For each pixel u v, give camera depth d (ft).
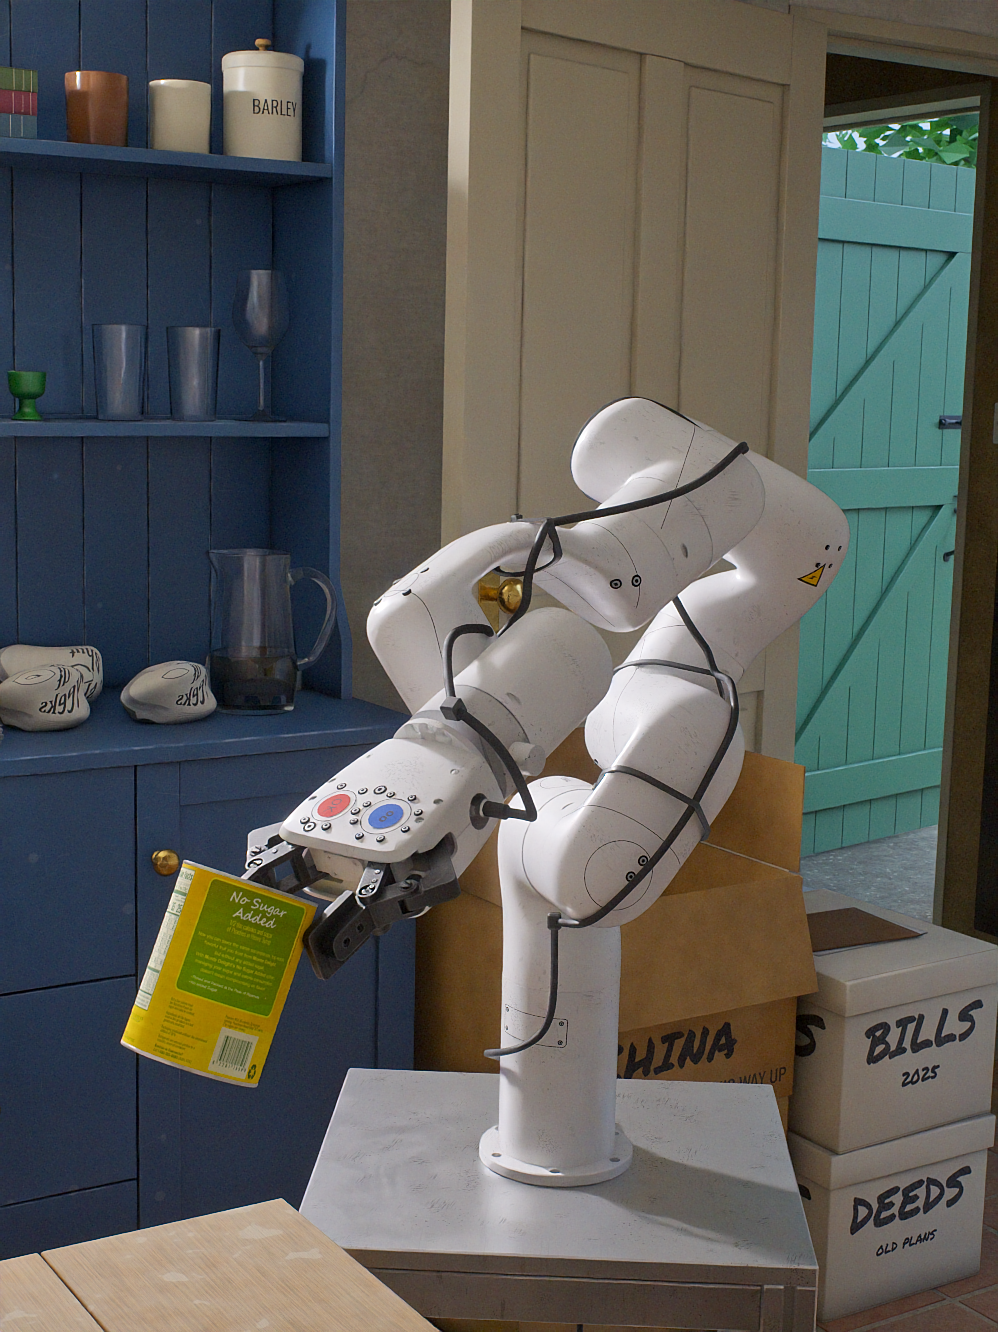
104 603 8.863
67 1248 4.163
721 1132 5.387
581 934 5.006
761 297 10.378
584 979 4.976
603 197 9.340
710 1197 4.957
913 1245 9.281
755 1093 5.688
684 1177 5.078
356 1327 3.849
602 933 5.032
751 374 10.395
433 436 9.733
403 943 8.379
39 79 8.366
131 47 8.562
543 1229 4.749
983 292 13.791
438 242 9.592
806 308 10.651
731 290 10.176
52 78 8.396
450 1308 4.647
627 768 4.687
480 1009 8.392
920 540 18.331
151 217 8.722
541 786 5.030
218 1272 4.070
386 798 3.625
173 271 8.814
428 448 9.727
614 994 5.058
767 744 10.881
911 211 17.562
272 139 8.437
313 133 8.644
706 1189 5.005
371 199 9.364
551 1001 4.917
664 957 8.326
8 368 8.474
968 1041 9.299
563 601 4.481
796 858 8.853
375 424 9.549
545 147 8.999
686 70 9.717
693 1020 8.574
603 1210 4.865
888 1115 9.052
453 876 3.455
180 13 8.659
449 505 8.890
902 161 17.498
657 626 5.044
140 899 7.691
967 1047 9.301
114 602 8.888
